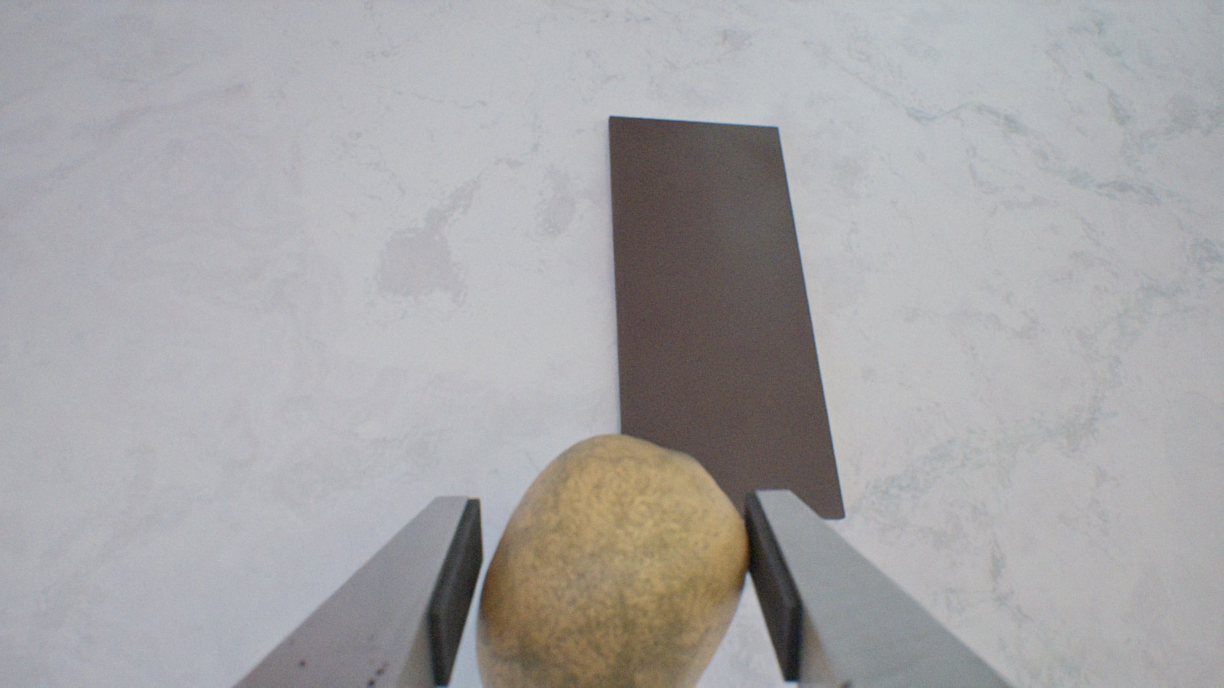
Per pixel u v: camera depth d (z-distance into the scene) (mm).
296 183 286
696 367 263
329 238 277
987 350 289
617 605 105
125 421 239
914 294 297
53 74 296
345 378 254
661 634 106
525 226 290
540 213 293
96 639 211
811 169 320
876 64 354
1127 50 380
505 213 291
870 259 302
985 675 86
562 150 309
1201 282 317
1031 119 349
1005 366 287
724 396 259
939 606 243
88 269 261
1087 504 265
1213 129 361
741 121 328
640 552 106
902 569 247
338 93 308
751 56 346
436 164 298
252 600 220
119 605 215
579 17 345
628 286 275
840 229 307
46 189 273
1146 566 257
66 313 252
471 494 241
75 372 244
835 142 329
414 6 336
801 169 319
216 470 235
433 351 262
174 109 295
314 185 287
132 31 310
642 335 266
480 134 307
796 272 286
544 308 275
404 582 107
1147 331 302
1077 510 263
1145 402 287
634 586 105
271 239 274
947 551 251
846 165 323
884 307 292
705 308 274
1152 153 349
